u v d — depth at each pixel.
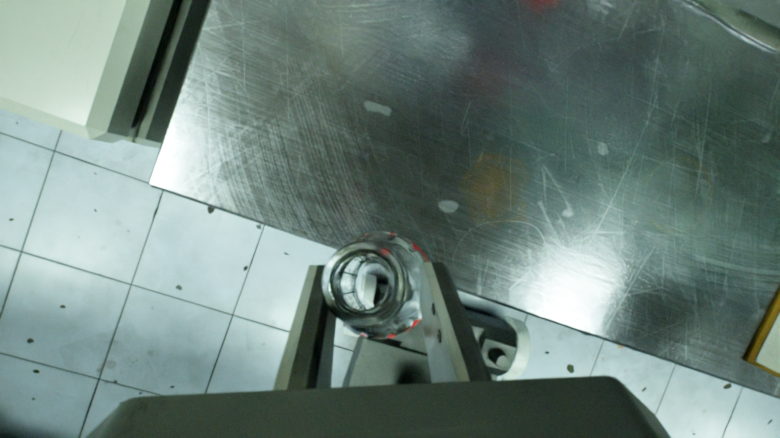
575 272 0.411
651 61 0.402
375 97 0.370
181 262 1.172
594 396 0.065
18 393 1.146
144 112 0.411
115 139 0.380
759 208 0.432
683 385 1.428
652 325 0.428
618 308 0.421
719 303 0.436
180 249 1.169
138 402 0.062
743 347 0.445
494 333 1.108
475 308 1.302
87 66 0.337
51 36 0.332
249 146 0.359
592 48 0.392
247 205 0.364
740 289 0.438
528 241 0.401
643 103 0.404
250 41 0.352
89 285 1.145
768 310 0.445
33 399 1.153
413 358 1.110
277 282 1.213
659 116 0.408
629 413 0.062
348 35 0.362
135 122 0.408
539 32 0.384
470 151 0.386
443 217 0.388
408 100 0.374
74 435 1.176
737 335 0.443
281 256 1.208
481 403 0.063
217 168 0.358
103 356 1.167
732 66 0.413
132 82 0.366
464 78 0.379
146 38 0.363
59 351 1.150
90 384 1.169
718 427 1.462
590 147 0.401
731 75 0.414
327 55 0.361
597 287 0.416
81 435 1.178
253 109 0.357
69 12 0.332
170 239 1.163
